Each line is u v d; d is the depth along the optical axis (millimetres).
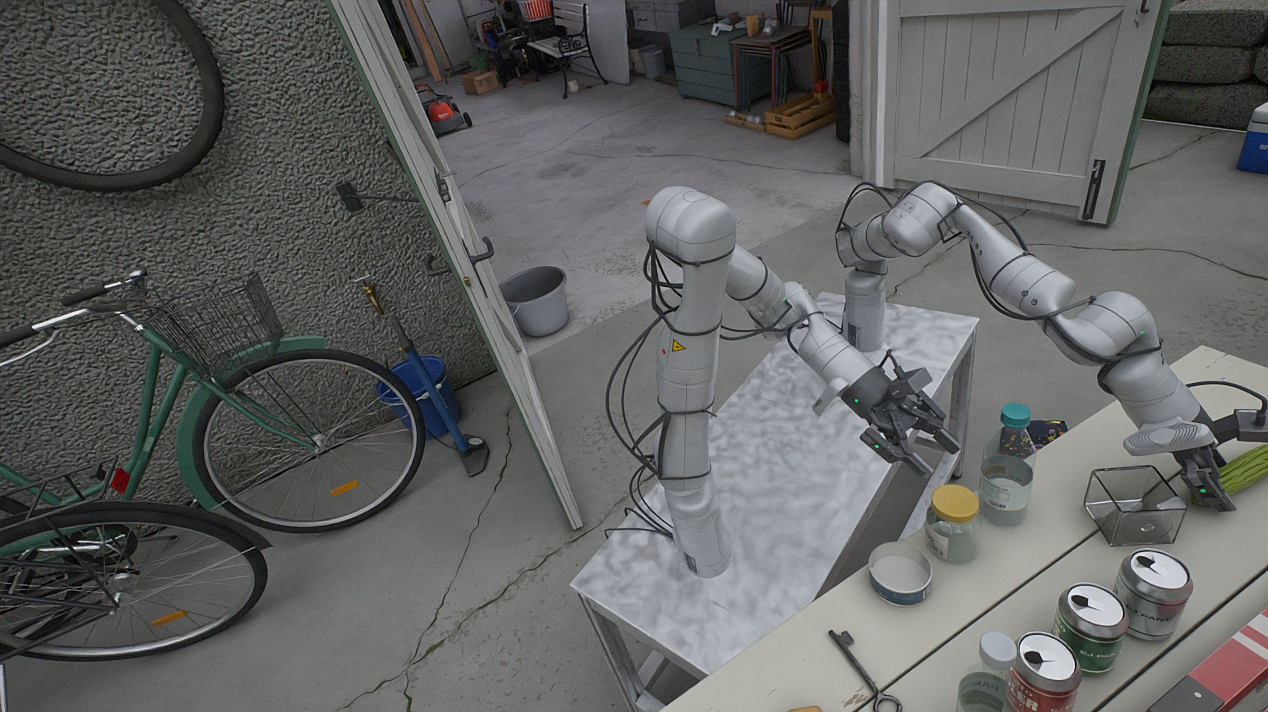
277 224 2325
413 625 1973
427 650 1895
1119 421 1118
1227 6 3087
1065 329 879
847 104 4028
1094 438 1101
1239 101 3172
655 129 5381
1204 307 2330
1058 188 2885
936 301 2684
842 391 969
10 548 2078
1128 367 891
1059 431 1924
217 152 2157
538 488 2315
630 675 1471
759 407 1552
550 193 4723
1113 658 793
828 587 1191
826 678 882
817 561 1190
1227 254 2528
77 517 1673
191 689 1979
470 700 1745
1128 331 855
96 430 2353
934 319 1676
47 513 1577
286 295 2437
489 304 1643
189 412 2071
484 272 2538
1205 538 932
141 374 2337
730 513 1318
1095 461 1065
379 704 1798
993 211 1046
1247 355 2120
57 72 1910
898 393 930
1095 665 799
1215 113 3269
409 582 2108
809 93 4737
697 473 1026
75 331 2196
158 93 2027
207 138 2065
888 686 866
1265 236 2565
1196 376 1162
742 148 4587
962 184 3207
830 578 1188
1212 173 2989
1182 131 3350
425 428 2488
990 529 1006
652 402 2560
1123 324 854
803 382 1590
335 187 2355
